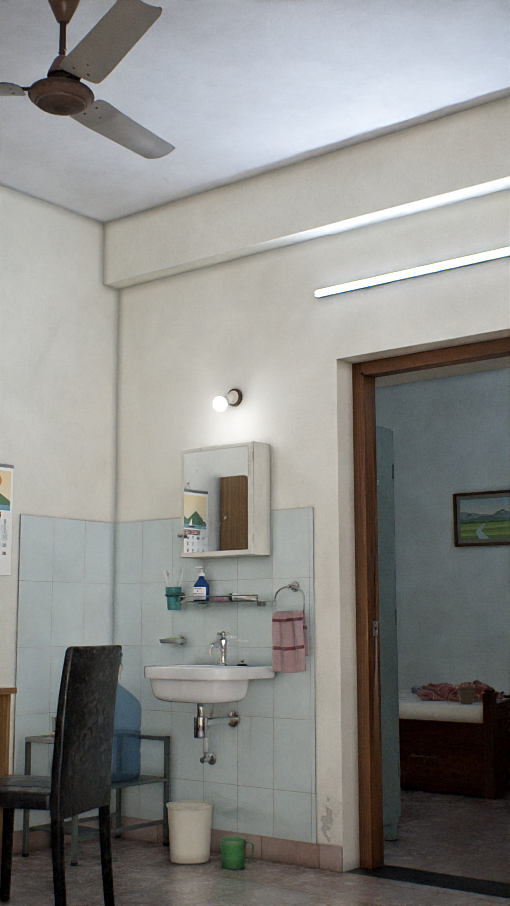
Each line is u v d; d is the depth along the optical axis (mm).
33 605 5248
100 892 4307
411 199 4686
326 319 5028
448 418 8790
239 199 5284
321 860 4716
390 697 5404
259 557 5103
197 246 5419
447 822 5819
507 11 3835
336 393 4949
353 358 4964
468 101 4494
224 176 5240
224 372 5369
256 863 4826
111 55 3421
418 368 4890
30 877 4566
